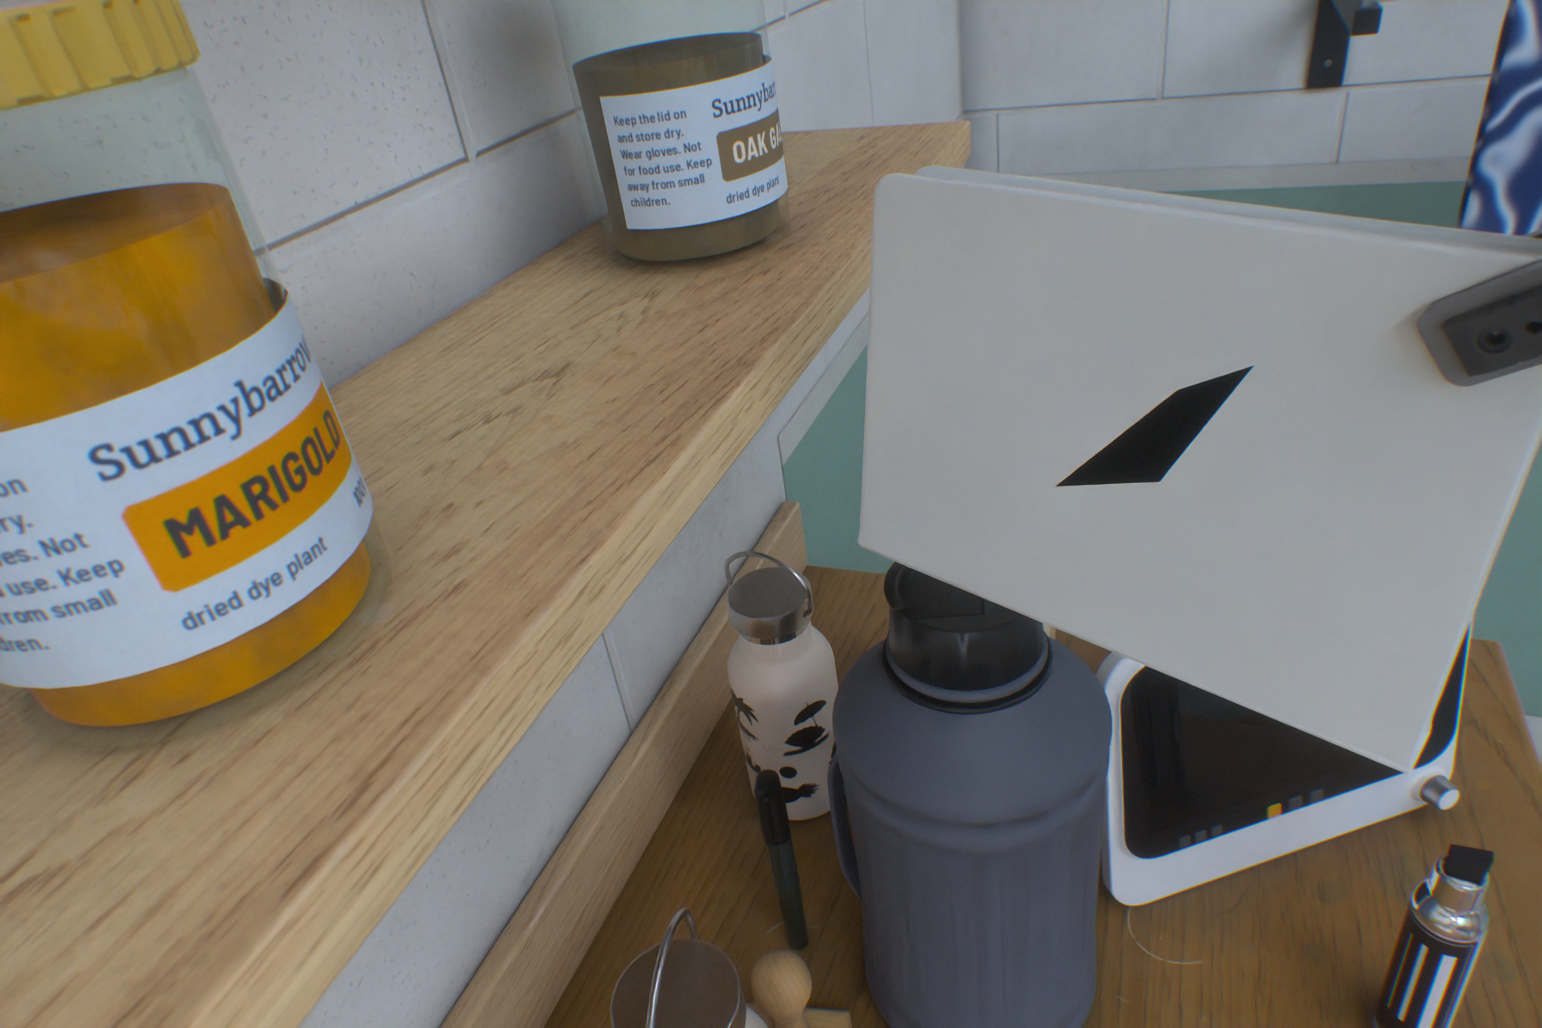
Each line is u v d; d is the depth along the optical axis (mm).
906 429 375
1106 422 318
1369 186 1336
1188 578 317
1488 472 251
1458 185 1299
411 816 215
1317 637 295
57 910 193
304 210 397
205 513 213
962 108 1464
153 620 214
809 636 626
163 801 215
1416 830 609
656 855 673
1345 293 259
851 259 463
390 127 435
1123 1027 532
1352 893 579
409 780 213
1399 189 1325
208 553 216
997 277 327
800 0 856
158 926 187
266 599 228
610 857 633
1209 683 325
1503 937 546
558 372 392
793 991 501
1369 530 275
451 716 227
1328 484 278
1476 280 239
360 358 430
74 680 217
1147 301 296
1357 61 1269
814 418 969
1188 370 294
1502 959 536
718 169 454
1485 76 1231
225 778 219
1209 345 288
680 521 322
